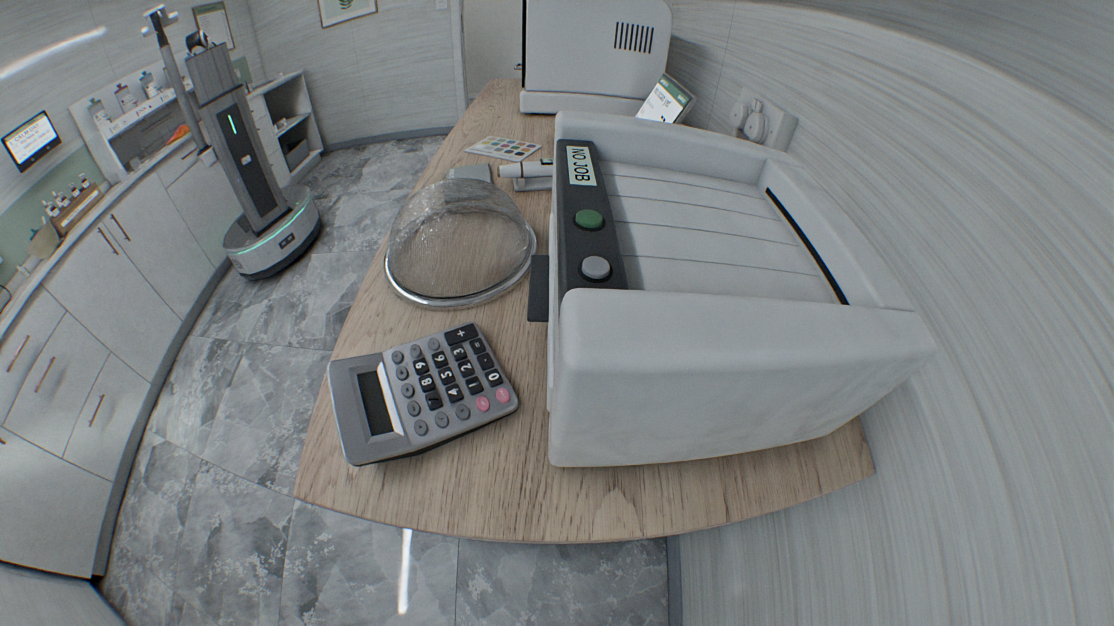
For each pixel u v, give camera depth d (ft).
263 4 3.892
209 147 2.772
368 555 2.368
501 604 2.224
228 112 2.579
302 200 4.634
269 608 1.713
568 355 0.418
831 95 0.897
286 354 3.703
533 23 1.814
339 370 0.855
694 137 0.941
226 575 1.765
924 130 0.491
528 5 1.695
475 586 2.319
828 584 0.771
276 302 4.274
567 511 0.766
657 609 2.171
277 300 4.301
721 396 0.483
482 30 8.511
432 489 0.782
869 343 0.426
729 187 1.000
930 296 0.588
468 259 1.322
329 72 6.129
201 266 3.897
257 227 3.966
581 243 0.637
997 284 0.324
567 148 0.919
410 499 0.758
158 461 2.285
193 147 3.105
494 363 0.990
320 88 6.439
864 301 0.566
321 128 7.446
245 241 3.978
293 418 3.161
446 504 0.760
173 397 2.960
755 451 0.851
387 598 2.122
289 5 4.216
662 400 0.483
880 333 0.442
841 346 0.422
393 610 2.054
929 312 0.593
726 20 1.531
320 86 6.390
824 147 1.041
